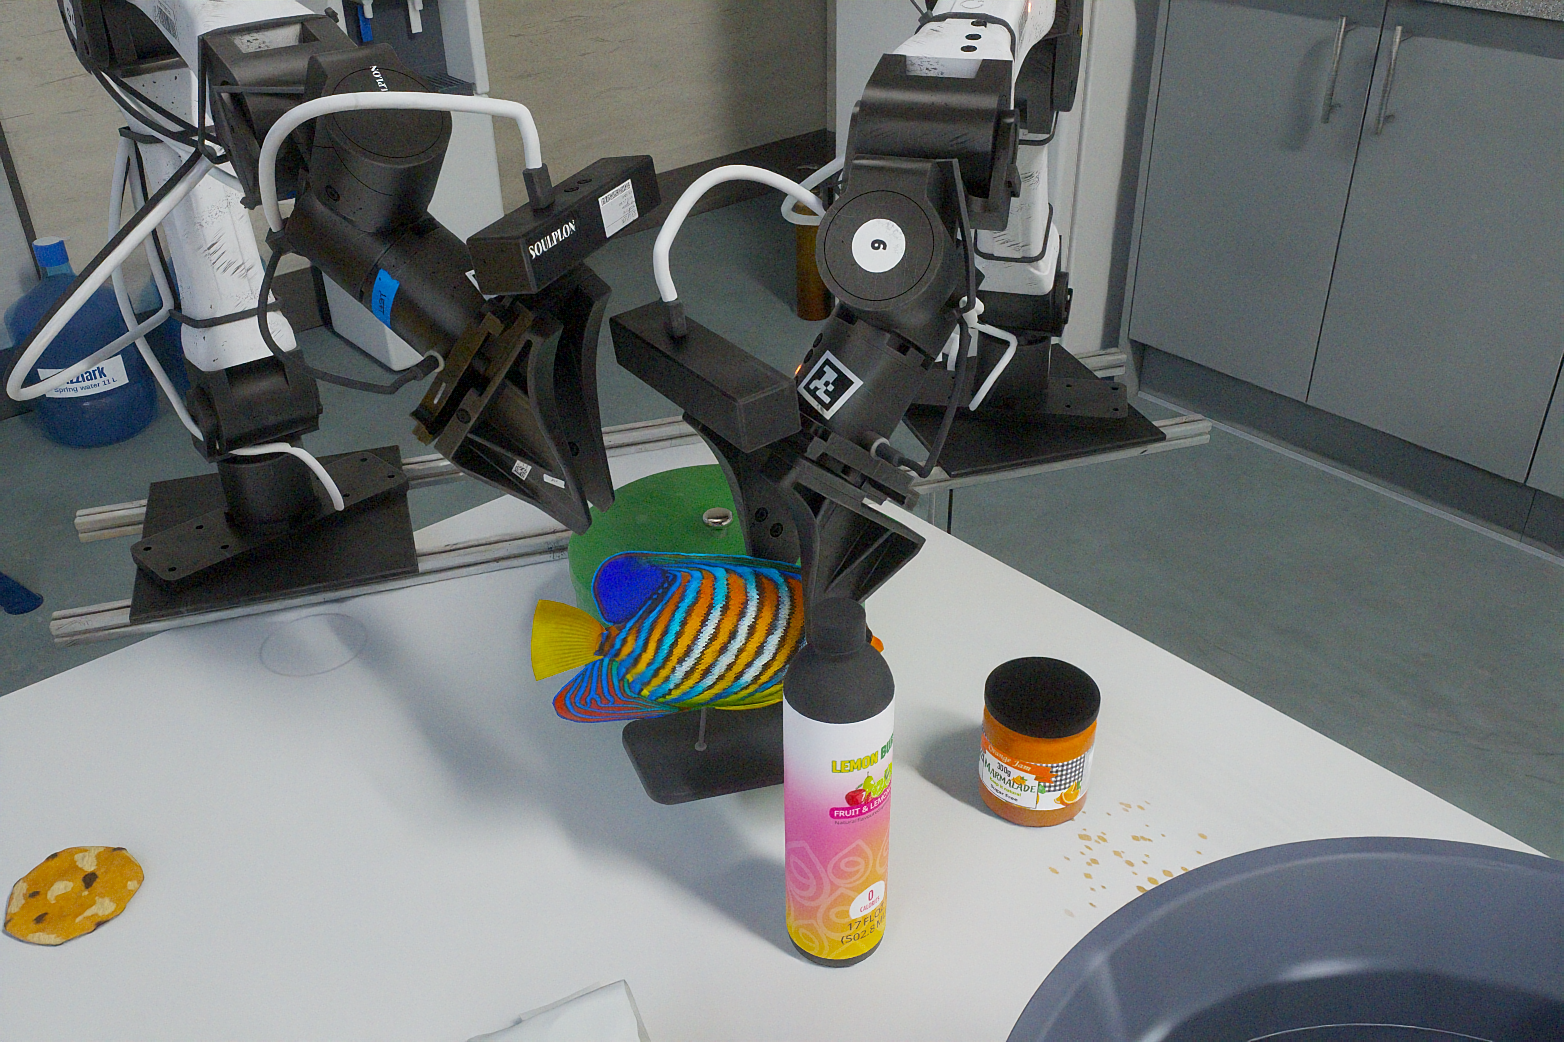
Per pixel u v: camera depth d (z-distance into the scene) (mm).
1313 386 2486
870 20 2792
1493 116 2087
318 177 627
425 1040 685
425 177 621
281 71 674
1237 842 791
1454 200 2177
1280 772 840
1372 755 1926
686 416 694
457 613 996
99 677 938
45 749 876
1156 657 939
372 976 719
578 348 693
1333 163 2307
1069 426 1169
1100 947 432
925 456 2675
